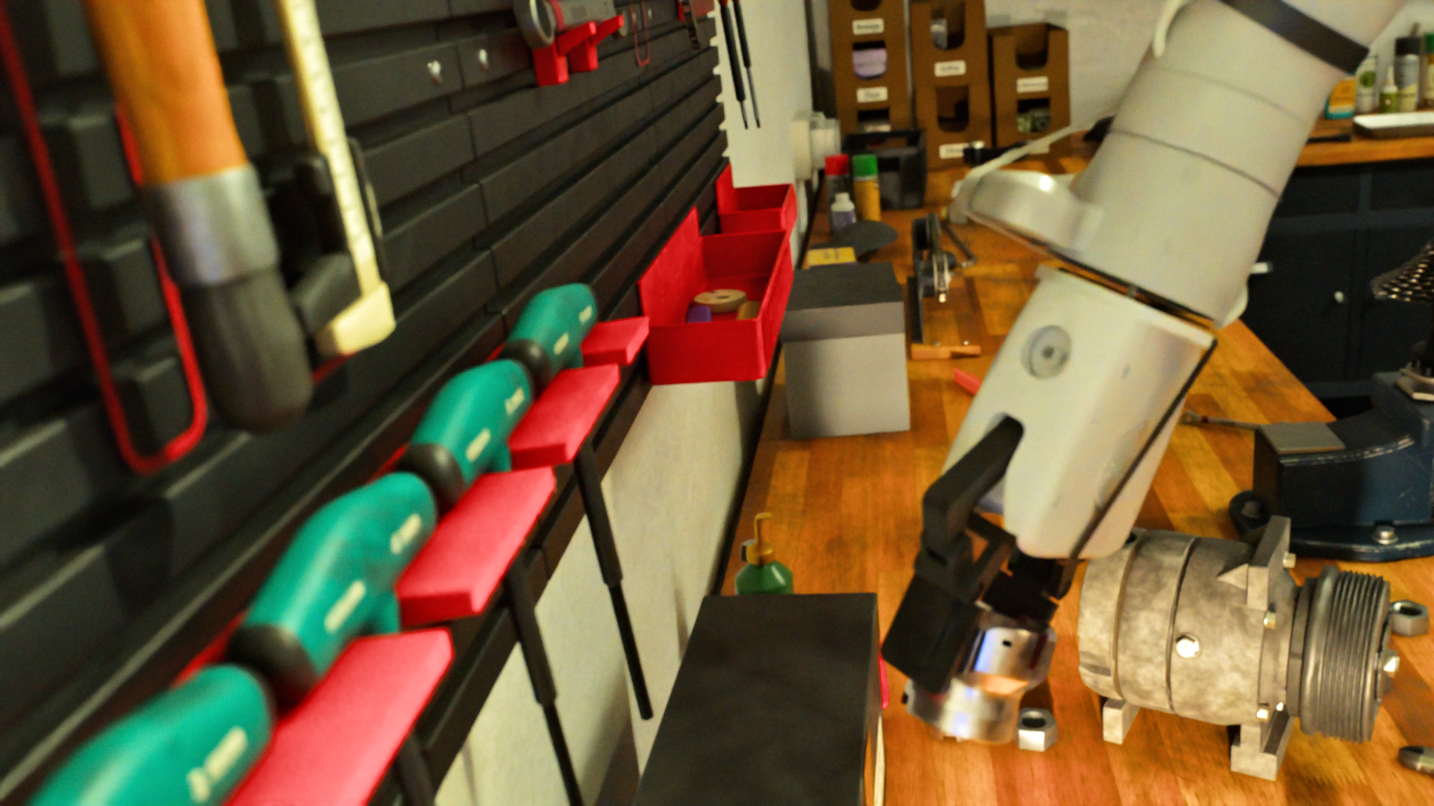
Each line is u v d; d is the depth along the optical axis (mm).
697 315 970
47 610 257
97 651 283
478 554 352
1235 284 459
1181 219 444
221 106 271
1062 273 467
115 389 285
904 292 2131
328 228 367
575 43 625
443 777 461
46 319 261
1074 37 3642
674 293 967
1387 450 1108
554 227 653
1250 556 839
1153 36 456
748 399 1640
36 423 264
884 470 1409
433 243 482
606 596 833
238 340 277
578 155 711
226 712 249
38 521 256
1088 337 445
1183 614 822
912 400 1618
